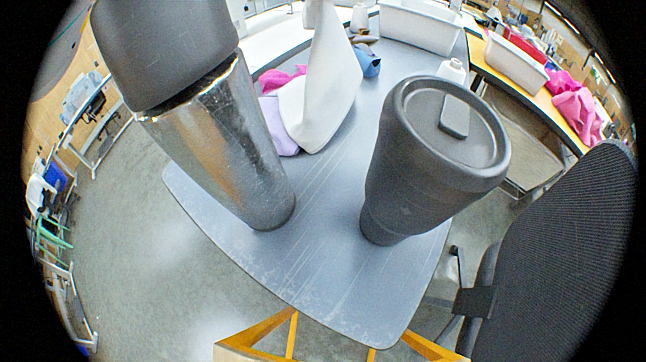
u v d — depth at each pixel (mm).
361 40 483
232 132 97
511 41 1737
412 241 217
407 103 98
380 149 106
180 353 511
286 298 186
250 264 206
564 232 128
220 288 779
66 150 953
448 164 69
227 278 812
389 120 87
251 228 230
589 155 90
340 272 202
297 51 477
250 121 108
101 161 1274
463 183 69
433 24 413
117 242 820
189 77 60
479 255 824
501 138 80
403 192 99
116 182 1111
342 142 298
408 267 201
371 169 132
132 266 753
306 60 444
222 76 75
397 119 82
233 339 190
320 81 233
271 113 314
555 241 144
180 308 680
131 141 1385
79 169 1238
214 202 248
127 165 1212
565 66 1753
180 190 258
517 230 275
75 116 670
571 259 91
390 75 403
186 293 737
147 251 832
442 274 800
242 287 793
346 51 237
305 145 274
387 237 179
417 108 97
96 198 1004
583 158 106
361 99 353
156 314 618
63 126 779
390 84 383
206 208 243
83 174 1181
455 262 824
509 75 471
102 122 1180
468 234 897
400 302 179
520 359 73
